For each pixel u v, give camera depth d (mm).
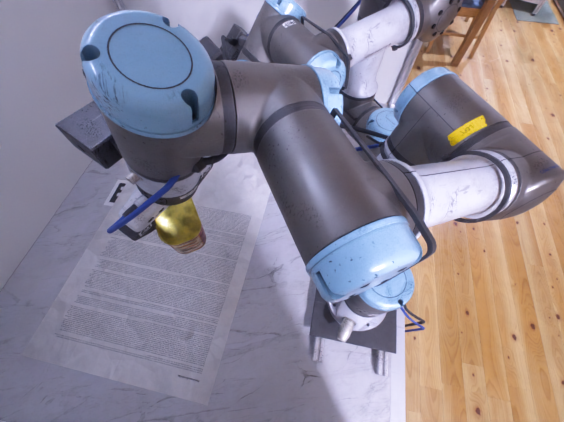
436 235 1658
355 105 577
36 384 519
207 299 595
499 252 1604
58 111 663
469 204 192
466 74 2416
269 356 542
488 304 1461
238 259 640
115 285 610
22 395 511
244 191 732
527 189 218
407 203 137
